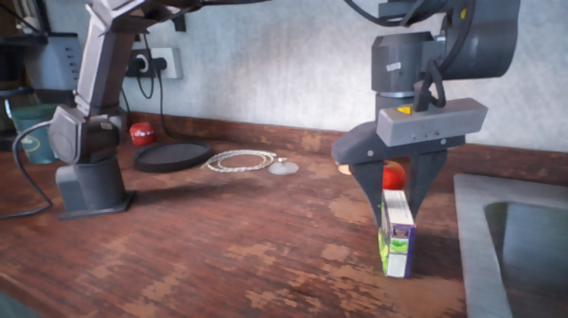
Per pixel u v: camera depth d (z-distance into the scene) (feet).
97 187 1.556
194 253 1.265
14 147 1.506
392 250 1.058
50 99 3.001
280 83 2.447
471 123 0.834
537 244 1.606
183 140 2.636
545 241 1.586
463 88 1.900
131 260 1.232
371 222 1.457
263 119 2.641
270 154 2.420
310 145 2.459
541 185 1.758
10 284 1.158
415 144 1.008
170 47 2.815
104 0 1.076
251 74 2.536
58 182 1.524
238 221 1.494
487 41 0.789
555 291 1.632
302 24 2.202
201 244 1.323
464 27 0.685
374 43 0.932
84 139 1.410
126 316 0.971
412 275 1.114
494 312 0.939
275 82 2.464
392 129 0.792
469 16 0.676
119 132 1.607
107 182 1.578
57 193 1.845
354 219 1.486
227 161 2.307
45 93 3.003
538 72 1.712
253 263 1.197
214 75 2.707
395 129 0.794
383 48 0.888
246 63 2.520
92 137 1.477
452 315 0.945
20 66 2.681
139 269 1.180
